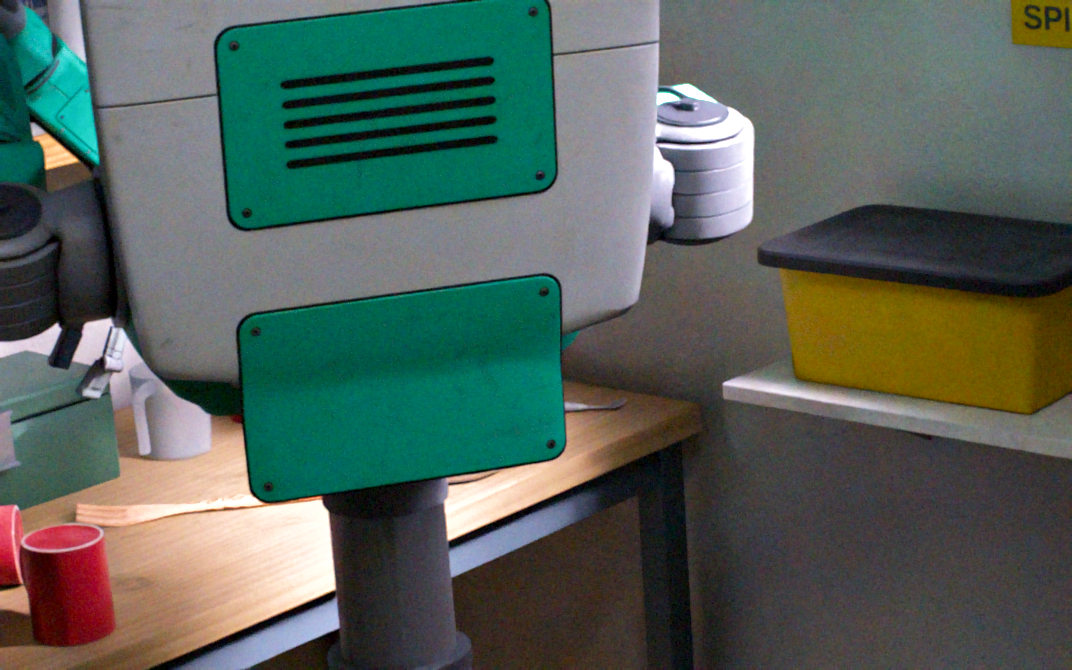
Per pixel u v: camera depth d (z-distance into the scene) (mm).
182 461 3166
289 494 2179
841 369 2848
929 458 3089
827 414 2822
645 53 2143
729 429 3272
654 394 3336
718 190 2304
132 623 2671
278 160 2082
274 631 2802
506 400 2210
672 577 3286
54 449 3047
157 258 2086
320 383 2162
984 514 3058
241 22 2040
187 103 2049
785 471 3232
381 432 2187
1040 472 2994
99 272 2168
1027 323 2685
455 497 2978
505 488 3005
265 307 2124
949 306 2734
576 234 2177
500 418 2212
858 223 2937
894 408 2777
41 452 3034
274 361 2142
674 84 3194
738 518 3298
